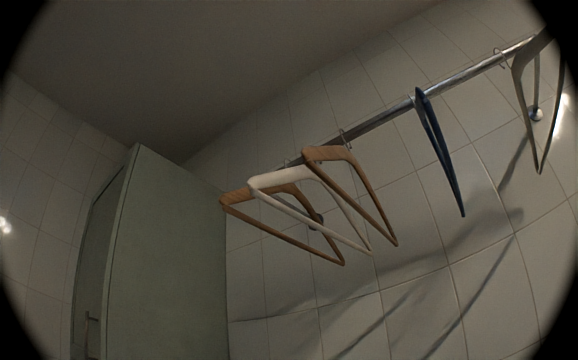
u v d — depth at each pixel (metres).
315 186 0.981
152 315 0.712
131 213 0.821
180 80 1.253
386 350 0.579
